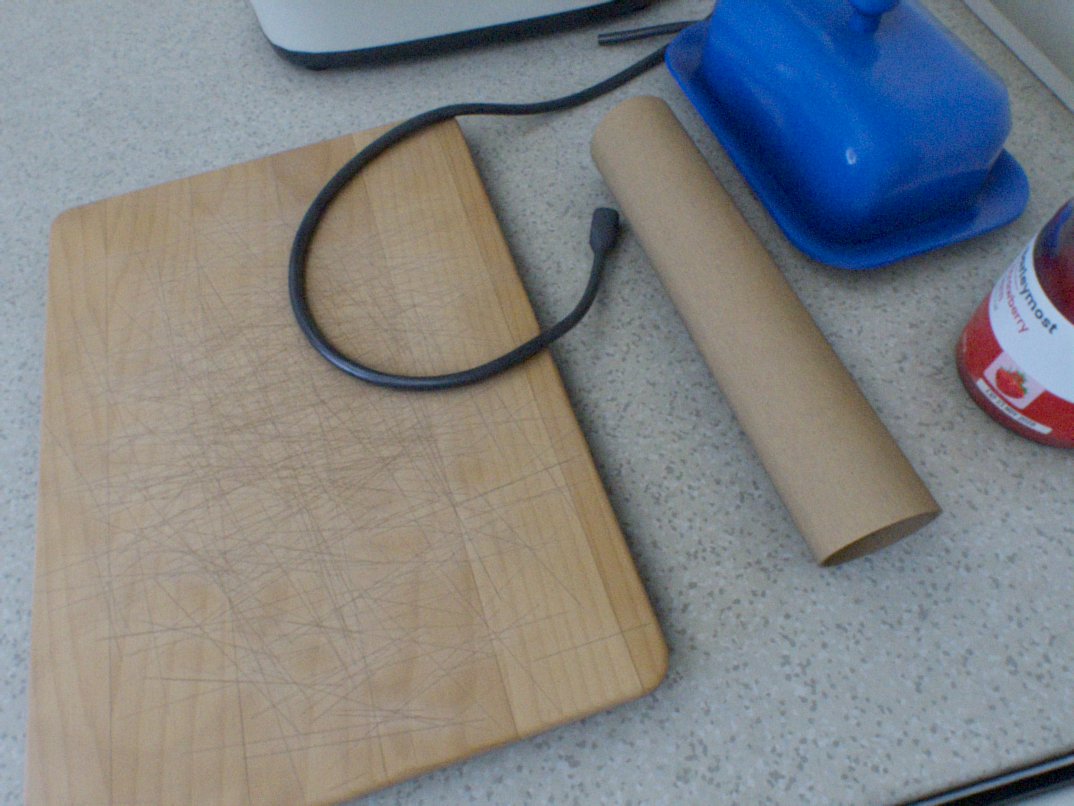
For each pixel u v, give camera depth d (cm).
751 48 32.6
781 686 23.5
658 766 22.6
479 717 21.8
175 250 32.4
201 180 34.6
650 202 29.8
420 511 25.3
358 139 35.3
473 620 23.3
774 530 26.1
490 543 24.5
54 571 25.1
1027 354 24.4
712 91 36.9
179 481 26.5
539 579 23.8
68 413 28.4
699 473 27.4
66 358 29.8
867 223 30.6
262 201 33.6
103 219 33.7
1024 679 23.1
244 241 32.4
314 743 21.8
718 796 22.1
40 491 26.7
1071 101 35.7
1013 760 22.2
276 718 22.2
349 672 22.7
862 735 22.6
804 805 21.8
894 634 24.1
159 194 34.3
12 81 43.0
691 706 23.4
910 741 22.5
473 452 26.3
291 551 24.9
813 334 25.4
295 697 22.5
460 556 24.4
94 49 44.1
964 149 28.6
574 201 35.0
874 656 23.8
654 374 29.8
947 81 28.5
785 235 31.2
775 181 33.8
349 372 27.9
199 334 29.9
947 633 24.0
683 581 25.4
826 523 22.8
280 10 37.8
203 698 22.6
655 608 25.0
